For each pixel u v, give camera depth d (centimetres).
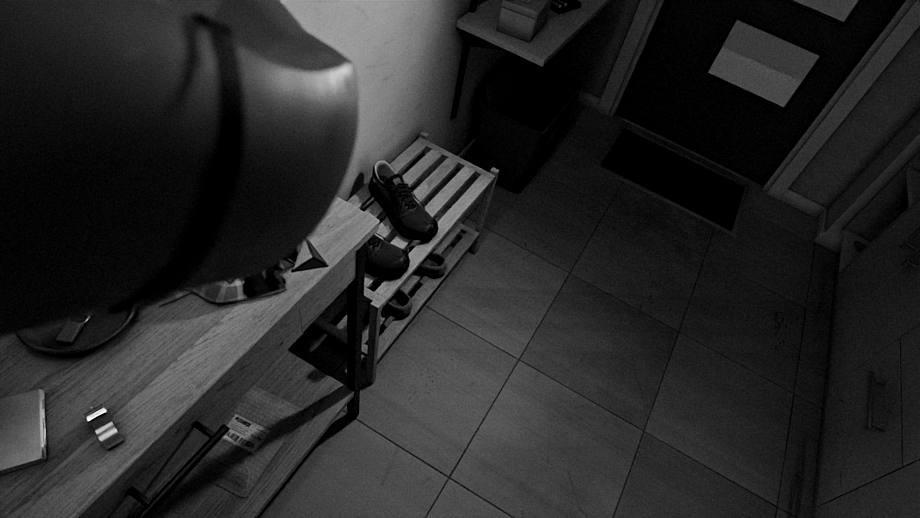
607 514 153.4
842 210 239.1
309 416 135.0
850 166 241.9
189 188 13.4
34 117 9.5
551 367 180.3
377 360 156.7
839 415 166.9
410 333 177.8
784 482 170.4
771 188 263.8
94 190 11.1
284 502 138.8
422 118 178.5
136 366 72.4
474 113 221.7
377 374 166.5
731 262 230.3
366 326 162.3
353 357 128.8
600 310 199.7
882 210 225.7
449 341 178.8
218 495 119.8
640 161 262.0
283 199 17.6
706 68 247.2
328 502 141.0
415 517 143.0
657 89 264.0
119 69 11.0
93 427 64.7
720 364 195.0
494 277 199.6
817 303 225.2
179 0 17.8
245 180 15.2
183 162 12.9
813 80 229.6
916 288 162.5
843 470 150.8
